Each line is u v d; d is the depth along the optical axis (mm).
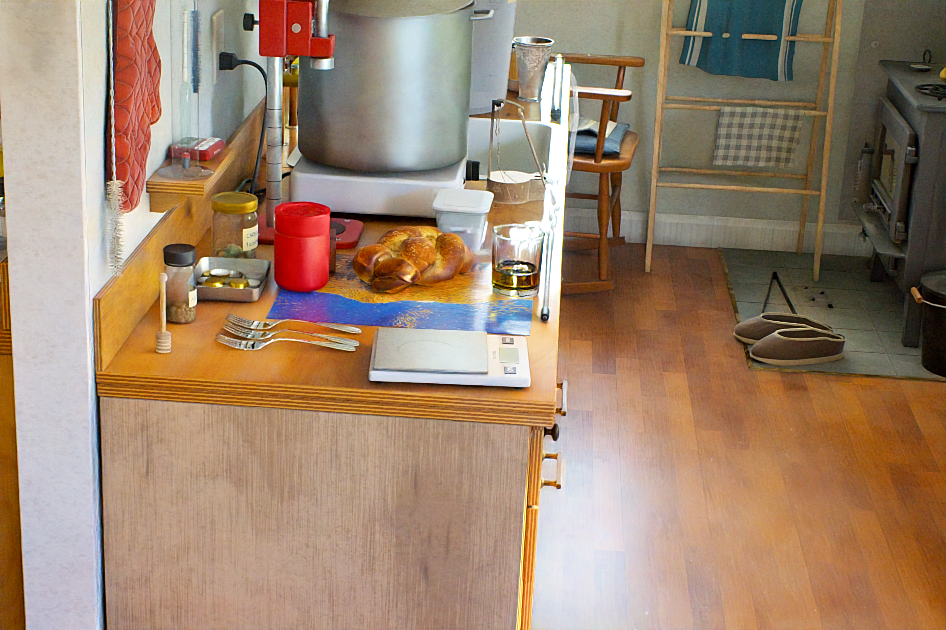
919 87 4840
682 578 3537
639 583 3507
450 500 2219
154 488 2241
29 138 2066
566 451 4120
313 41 2662
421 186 2853
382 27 2763
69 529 2242
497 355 2259
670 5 5362
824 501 3922
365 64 2786
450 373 2190
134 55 2158
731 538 3721
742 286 5382
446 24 2804
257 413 2195
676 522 3783
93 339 2176
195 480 2233
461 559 2247
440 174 2898
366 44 2775
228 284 2504
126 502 2250
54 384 2173
